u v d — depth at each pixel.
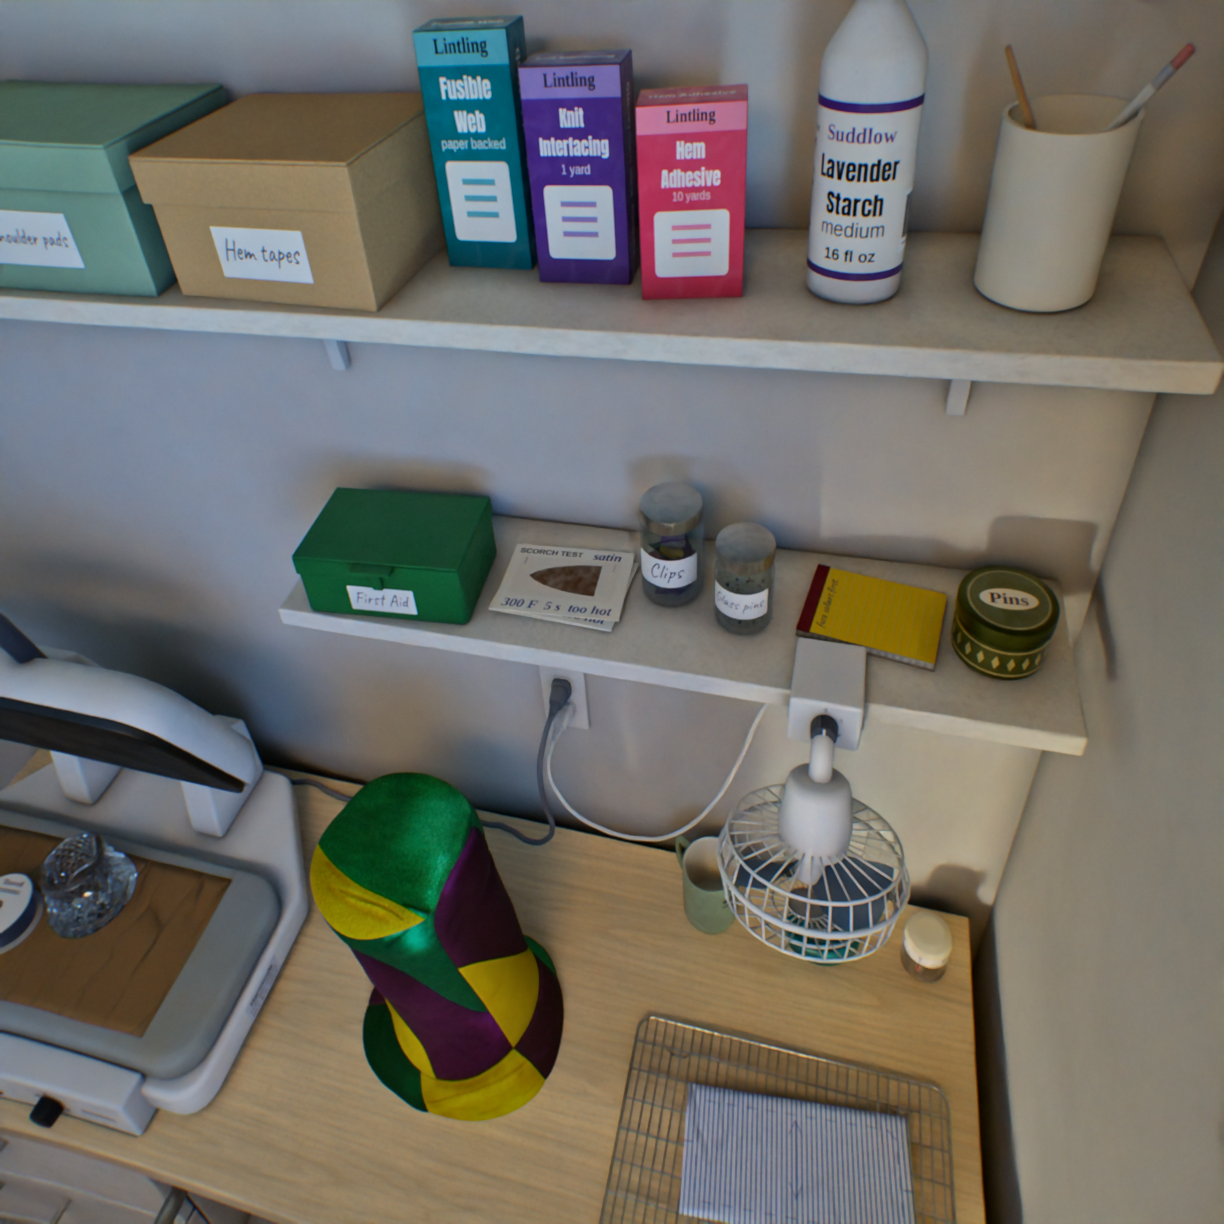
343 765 1.535
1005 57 0.694
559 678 1.238
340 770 1.546
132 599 1.436
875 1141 1.033
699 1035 1.154
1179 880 0.656
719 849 0.868
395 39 0.819
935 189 0.761
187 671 1.508
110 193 0.776
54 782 1.472
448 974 1.004
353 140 0.726
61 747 1.200
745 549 0.875
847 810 0.813
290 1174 1.079
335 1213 1.045
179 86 0.882
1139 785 0.750
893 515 0.950
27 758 1.869
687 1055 1.127
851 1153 1.026
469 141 0.745
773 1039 1.143
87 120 0.809
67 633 1.550
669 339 0.684
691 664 0.892
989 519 0.921
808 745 1.182
